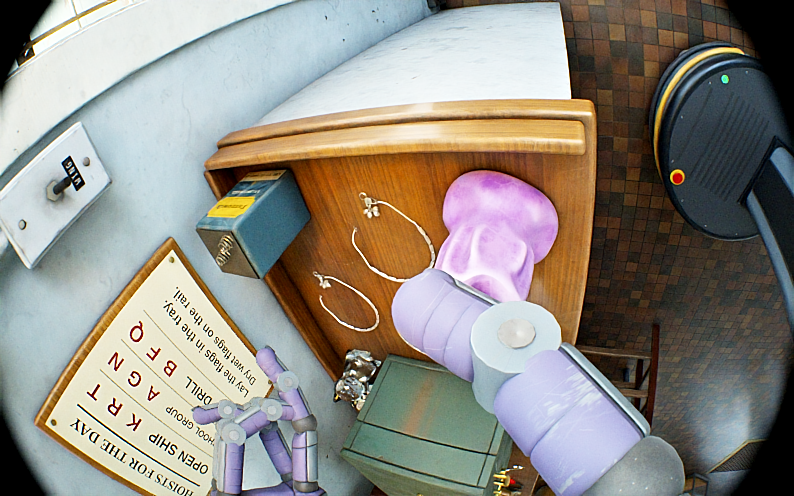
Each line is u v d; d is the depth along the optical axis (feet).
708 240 3.606
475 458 1.360
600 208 4.147
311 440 0.975
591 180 0.858
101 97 0.849
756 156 2.021
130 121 0.973
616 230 4.236
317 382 2.046
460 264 0.806
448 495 1.400
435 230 1.193
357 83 1.501
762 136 1.870
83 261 0.876
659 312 4.734
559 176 0.891
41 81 0.615
